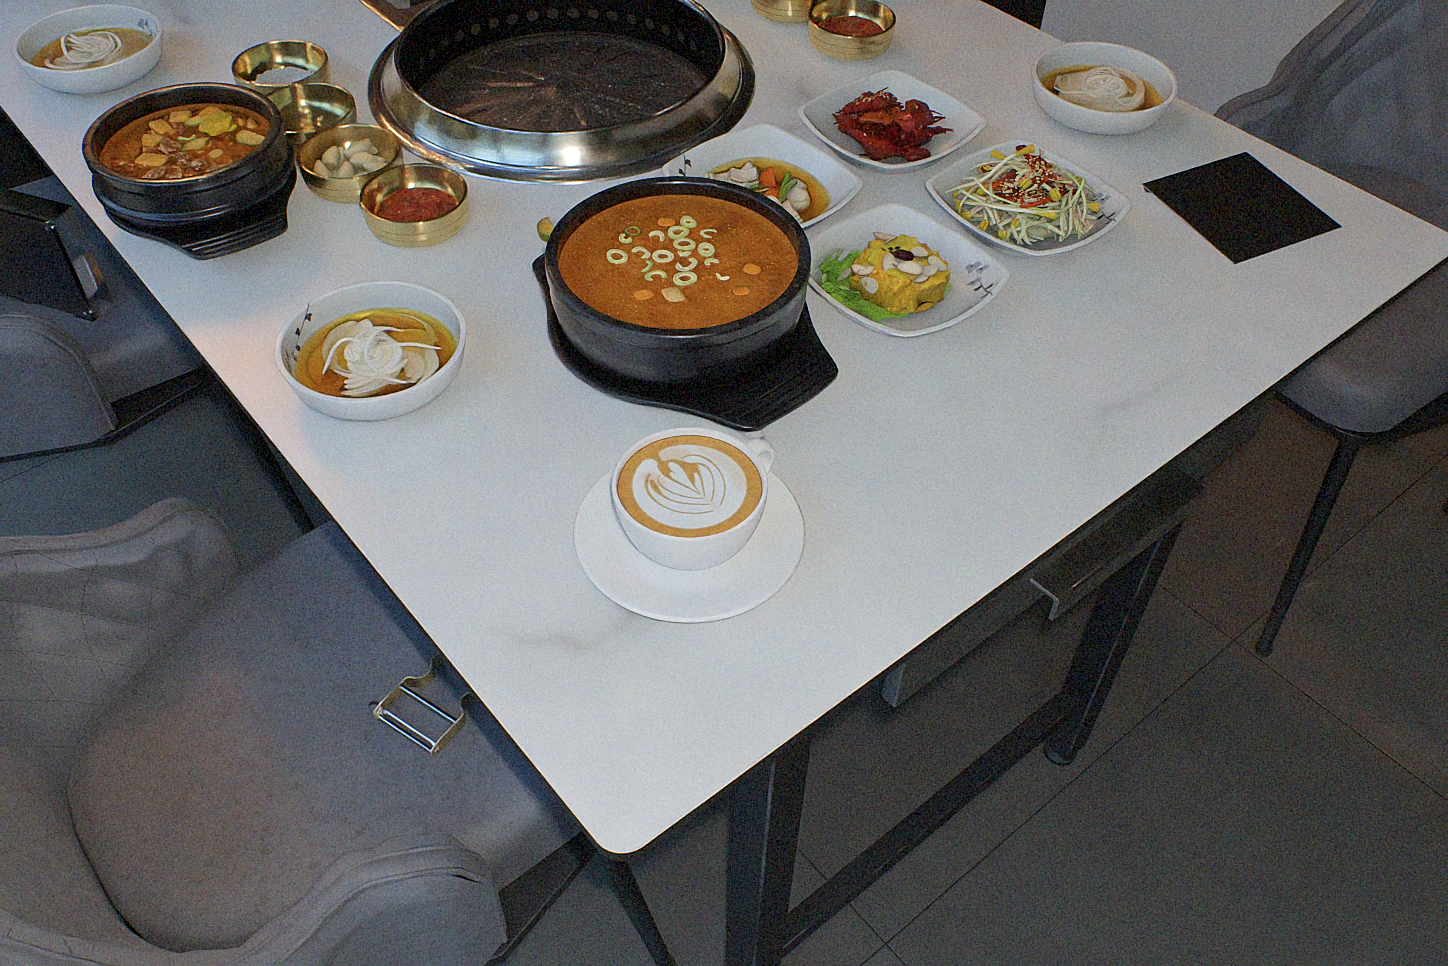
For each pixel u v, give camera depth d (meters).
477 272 1.012
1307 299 1.005
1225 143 1.163
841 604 0.786
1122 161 1.140
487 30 1.322
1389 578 1.749
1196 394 0.926
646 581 0.787
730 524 0.756
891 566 0.808
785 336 0.888
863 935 1.386
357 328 0.932
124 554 1.039
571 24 1.350
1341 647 1.667
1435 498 1.856
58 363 1.276
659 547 0.750
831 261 0.999
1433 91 1.580
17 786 0.916
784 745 0.721
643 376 0.866
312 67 1.207
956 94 1.216
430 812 0.975
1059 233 1.000
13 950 0.666
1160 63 1.188
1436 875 1.446
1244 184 1.105
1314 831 1.482
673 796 0.693
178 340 1.389
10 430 1.315
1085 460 0.877
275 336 0.954
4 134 1.598
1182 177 1.108
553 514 0.834
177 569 1.077
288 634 1.088
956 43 1.286
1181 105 1.209
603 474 0.860
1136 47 2.041
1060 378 0.935
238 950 0.791
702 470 0.786
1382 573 1.755
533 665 0.751
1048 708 1.411
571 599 0.785
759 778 0.927
